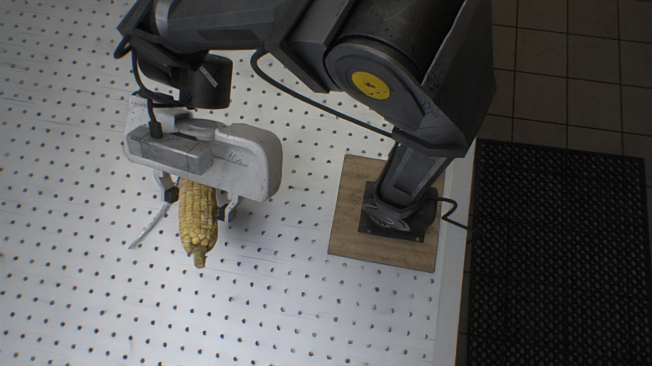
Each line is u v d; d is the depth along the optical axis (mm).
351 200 638
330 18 235
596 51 1706
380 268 621
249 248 633
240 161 489
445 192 651
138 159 532
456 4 232
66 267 631
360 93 255
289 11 249
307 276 632
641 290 1439
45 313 613
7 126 696
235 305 611
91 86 713
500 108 1646
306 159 670
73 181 667
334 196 653
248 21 290
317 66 254
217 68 461
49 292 621
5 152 683
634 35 1723
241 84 709
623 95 1651
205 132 488
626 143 1597
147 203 655
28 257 636
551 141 1605
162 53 392
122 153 679
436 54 226
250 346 595
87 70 722
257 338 598
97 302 616
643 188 1536
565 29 1737
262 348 594
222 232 641
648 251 1474
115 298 617
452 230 638
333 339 607
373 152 671
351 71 238
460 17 233
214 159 497
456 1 232
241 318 606
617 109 1635
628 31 1728
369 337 596
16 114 701
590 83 1668
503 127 1624
